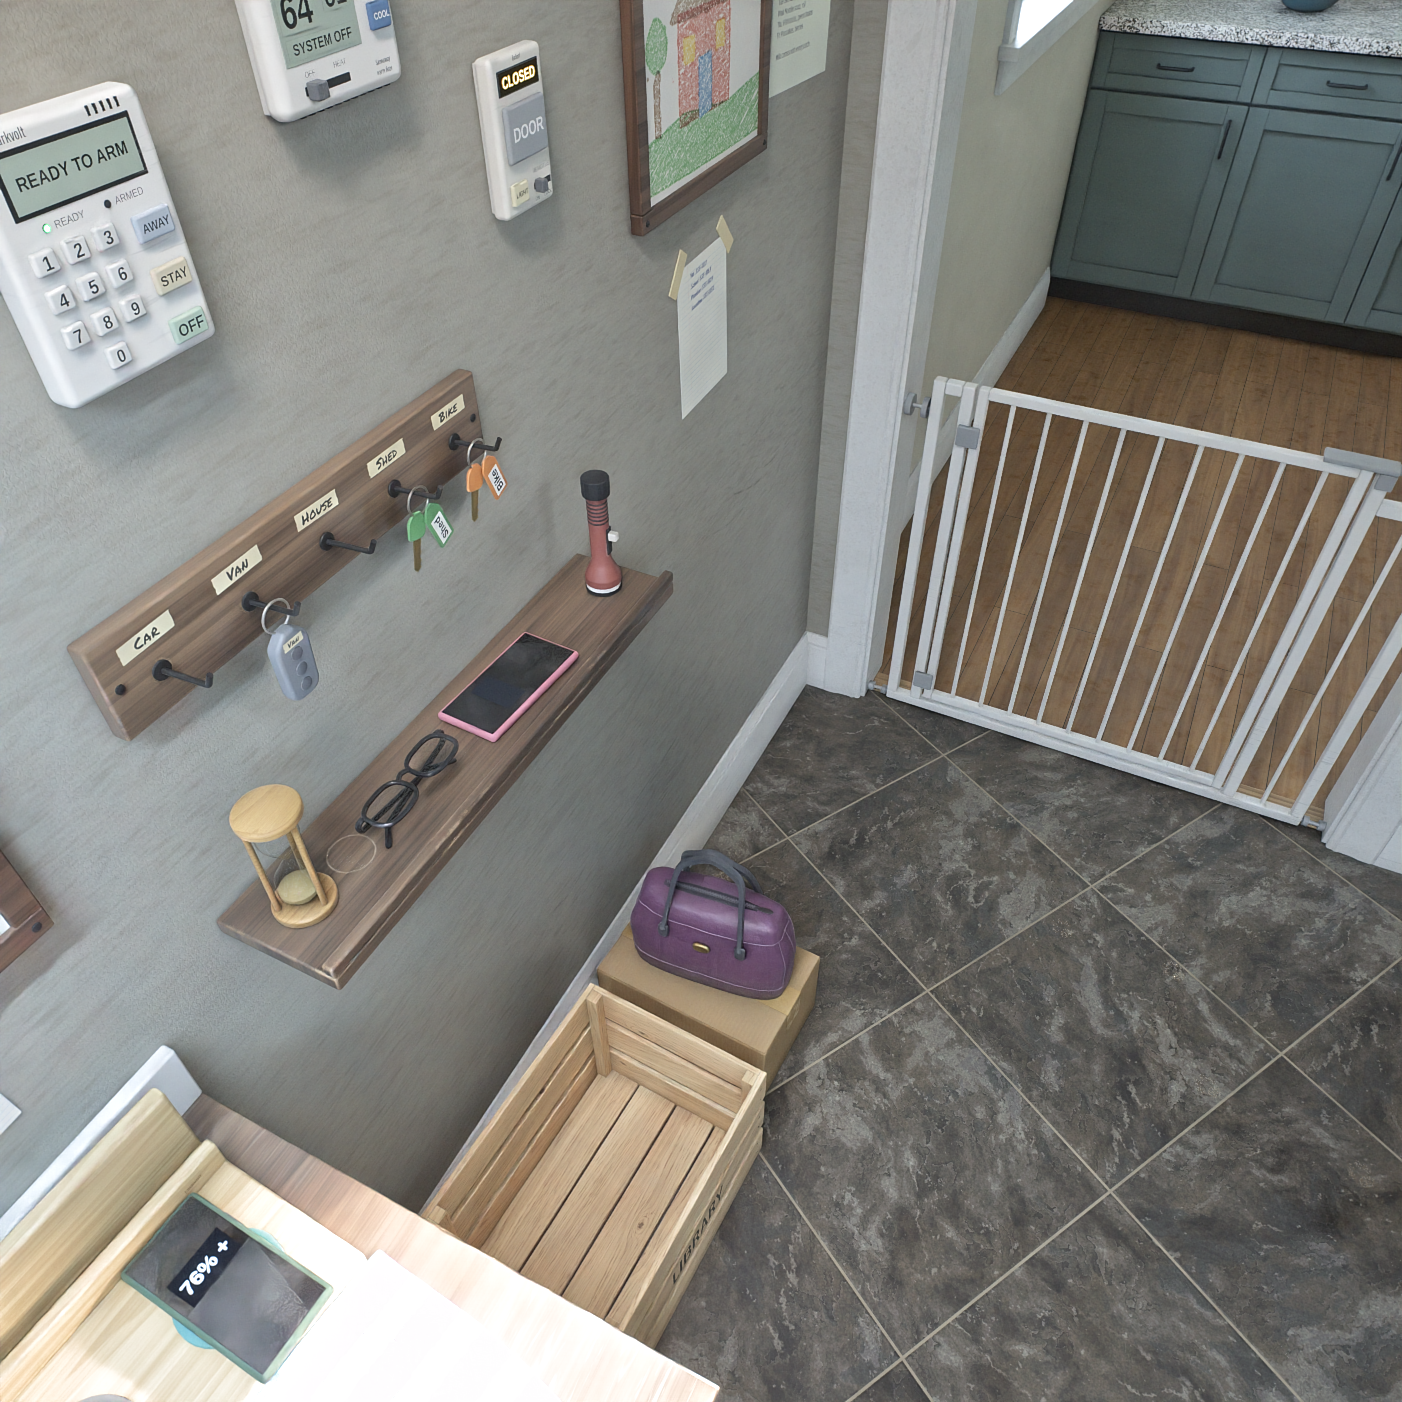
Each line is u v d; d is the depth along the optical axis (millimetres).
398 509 953
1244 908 2001
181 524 768
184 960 909
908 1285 1540
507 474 1124
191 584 770
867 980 1900
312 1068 1135
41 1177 832
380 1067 1265
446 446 987
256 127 724
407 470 947
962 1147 1683
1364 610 1808
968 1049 1803
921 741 2325
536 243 1047
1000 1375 1457
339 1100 1204
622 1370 798
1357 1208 1609
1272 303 3578
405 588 1027
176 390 730
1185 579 2728
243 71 702
